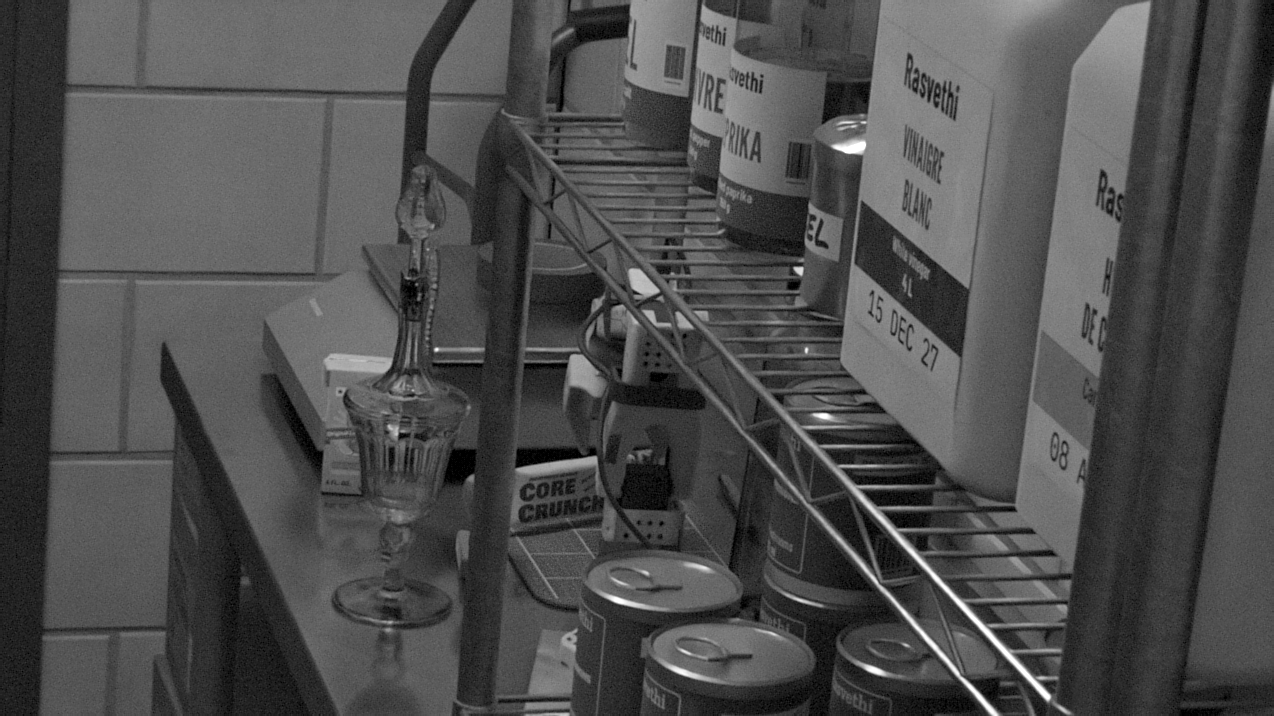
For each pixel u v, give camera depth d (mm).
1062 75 1431
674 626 2046
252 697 3380
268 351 3045
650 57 2014
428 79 3543
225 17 3600
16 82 3550
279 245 3694
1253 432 1281
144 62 3596
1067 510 1403
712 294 1771
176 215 3653
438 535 2705
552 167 1982
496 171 2091
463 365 2841
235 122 3639
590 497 2736
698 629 2049
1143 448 1249
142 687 3810
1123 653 1232
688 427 2447
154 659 3661
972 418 1483
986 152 1460
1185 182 1185
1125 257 1233
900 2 1557
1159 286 1230
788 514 2099
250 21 3609
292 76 3639
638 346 2412
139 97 3604
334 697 2389
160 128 3620
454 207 3734
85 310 3659
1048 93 1433
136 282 3665
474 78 3694
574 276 2960
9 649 3741
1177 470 1205
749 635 2047
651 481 2465
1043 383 1428
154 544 3761
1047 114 1436
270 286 3706
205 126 3632
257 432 2896
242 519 2711
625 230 3496
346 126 3672
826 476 2074
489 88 3702
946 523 2652
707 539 2742
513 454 2146
